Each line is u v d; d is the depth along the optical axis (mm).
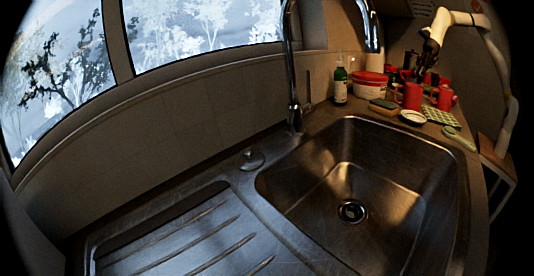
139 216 250
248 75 394
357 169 500
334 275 138
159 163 325
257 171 325
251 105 431
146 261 174
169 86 293
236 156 382
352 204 392
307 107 411
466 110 594
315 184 480
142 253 186
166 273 161
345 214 372
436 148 267
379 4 601
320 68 558
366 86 548
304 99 556
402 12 619
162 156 325
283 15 271
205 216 252
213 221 242
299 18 578
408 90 416
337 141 496
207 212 258
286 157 361
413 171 342
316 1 473
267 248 192
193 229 230
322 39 555
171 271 165
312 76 544
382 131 399
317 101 608
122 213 260
